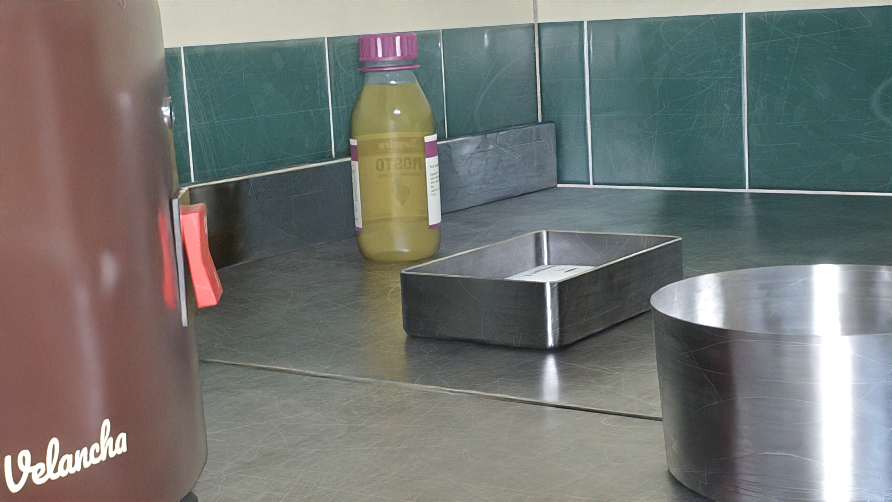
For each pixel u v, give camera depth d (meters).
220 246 0.974
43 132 0.382
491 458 0.532
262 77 1.028
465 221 1.142
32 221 0.379
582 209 1.174
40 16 0.381
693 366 0.467
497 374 0.655
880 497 0.445
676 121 1.262
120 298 0.408
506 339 0.704
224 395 0.643
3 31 0.371
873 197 1.153
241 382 0.665
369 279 0.910
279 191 1.020
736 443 0.459
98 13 0.401
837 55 1.172
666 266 0.780
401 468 0.526
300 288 0.892
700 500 0.476
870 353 0.435
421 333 0.733
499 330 0.705
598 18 1.292
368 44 0.957
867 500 0.446
